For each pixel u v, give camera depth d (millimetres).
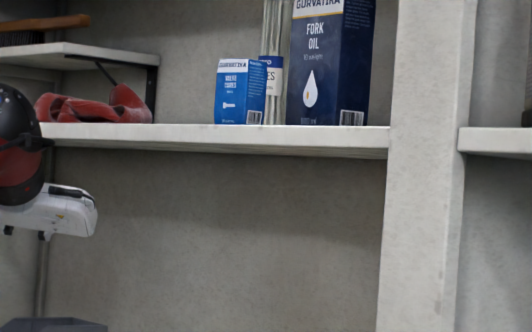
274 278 1744
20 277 2235
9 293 2223
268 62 1589
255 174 1793
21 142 1448
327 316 1653
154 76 2005
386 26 1601
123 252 2054
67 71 2239
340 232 1644
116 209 2080
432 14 1157
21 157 1491
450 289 1131
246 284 1793
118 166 2084
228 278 1827
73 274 2176
